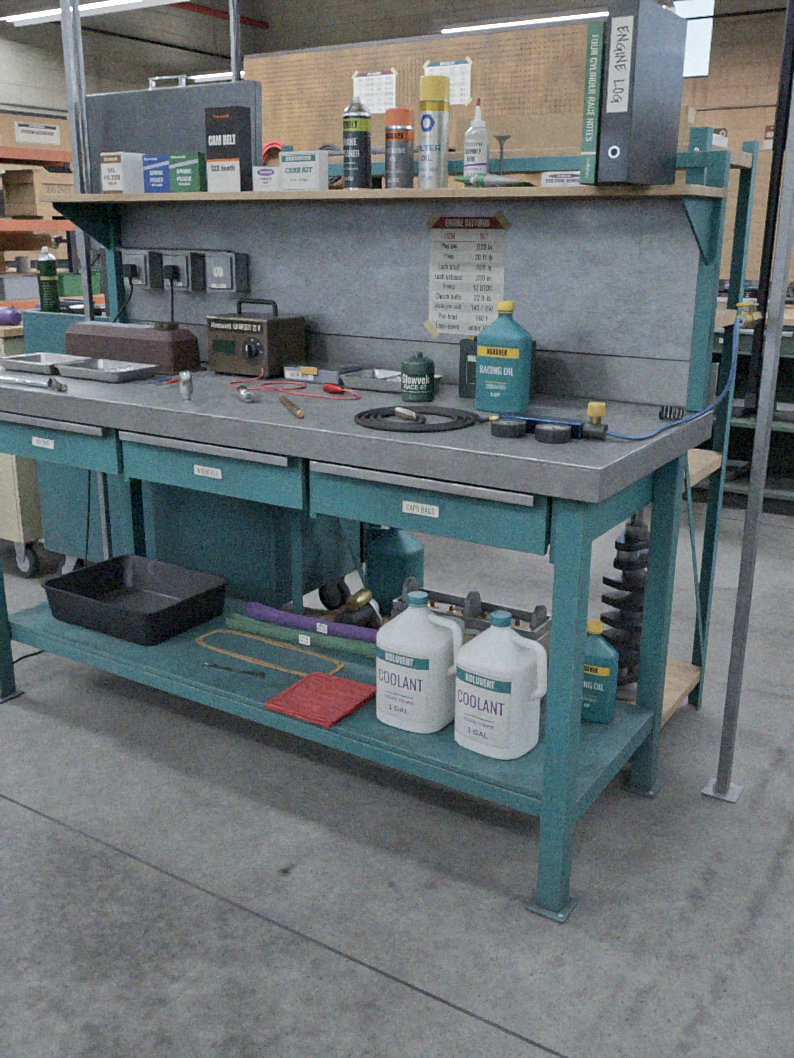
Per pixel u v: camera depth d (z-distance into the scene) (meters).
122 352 2.679
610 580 2.483
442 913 1.943
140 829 2.207
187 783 2.390
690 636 3.266
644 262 2.135
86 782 2.391
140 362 2.650
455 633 2.128
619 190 1.880
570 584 1.749
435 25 10.163
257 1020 1.679
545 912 1.935
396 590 3.071
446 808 2.293
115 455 2.312
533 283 2.282
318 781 2.401
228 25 12.734
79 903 1.965
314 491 2.017
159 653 2.575
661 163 1.873
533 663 2.044
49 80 10.676
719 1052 1.619
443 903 1.972
